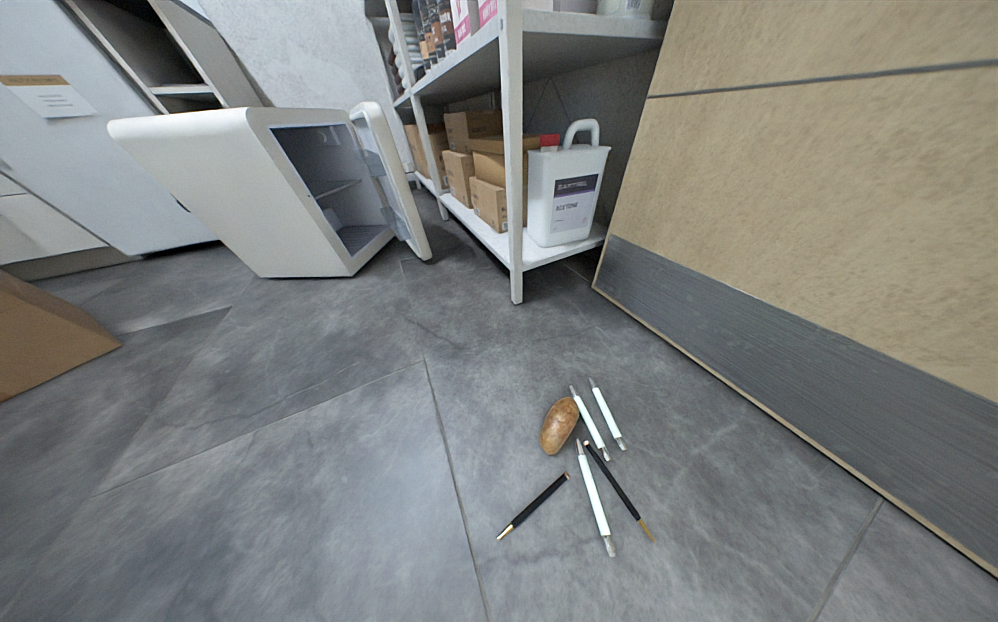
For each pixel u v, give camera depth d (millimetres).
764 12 256
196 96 968
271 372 539
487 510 325
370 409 453
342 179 943
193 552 311
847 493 313
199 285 884
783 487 323
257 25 1144
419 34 757
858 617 239
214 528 329
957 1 176
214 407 478
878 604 244
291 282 857
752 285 350
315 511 337
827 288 285
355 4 1237
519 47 312
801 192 277
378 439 409
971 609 238
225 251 1133
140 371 567
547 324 602
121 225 986
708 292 409
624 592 262
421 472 366
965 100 185
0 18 659
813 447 357
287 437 421
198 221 1083
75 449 429
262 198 642
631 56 516
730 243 357
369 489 353
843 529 288
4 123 749
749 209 324
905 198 221
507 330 595
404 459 382
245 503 349
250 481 371
